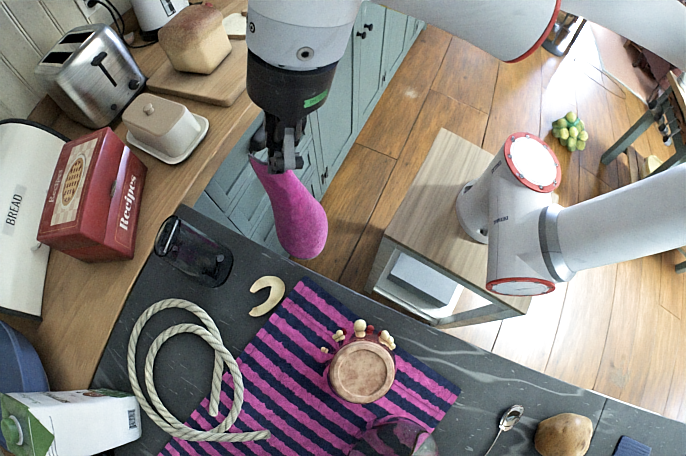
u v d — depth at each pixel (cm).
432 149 66.7
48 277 40.0
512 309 54.7
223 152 48.8
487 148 150.7
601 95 170.3
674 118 69.7
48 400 18.7
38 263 38.1
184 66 47.2
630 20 12.4
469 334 118.7
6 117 40.8
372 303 37.2
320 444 30.9
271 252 40.0
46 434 15.4
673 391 87.4
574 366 107.6
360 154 151.3
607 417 27.8
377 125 157.5
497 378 32.7
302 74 19.9
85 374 34.1
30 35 36.2
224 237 41.1
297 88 20.9
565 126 140.5
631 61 197.0
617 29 14.6
